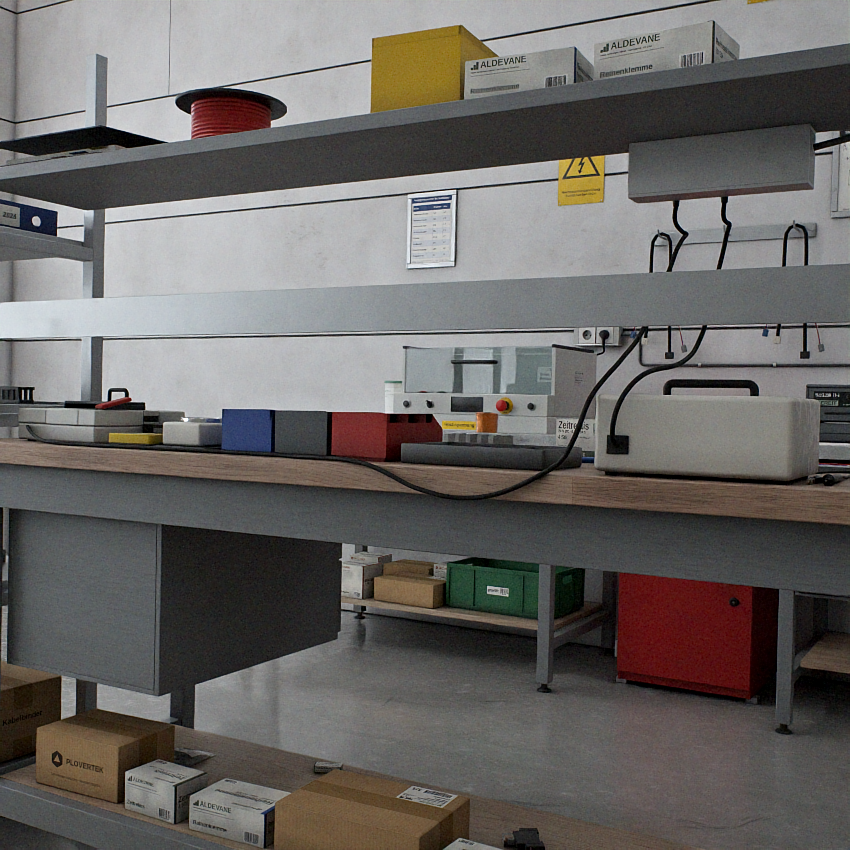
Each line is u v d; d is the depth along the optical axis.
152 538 1.877
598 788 2.623
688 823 2.413
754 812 2.489
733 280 1.291
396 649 4.066
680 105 1.378
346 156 1.705
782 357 3.812
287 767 2.160
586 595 4.202
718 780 2.700
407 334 4.646
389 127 1.521
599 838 1.839
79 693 2.512
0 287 5.885
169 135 5.338
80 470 1.898
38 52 5.836
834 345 3.721
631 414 1.366
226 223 5.149
